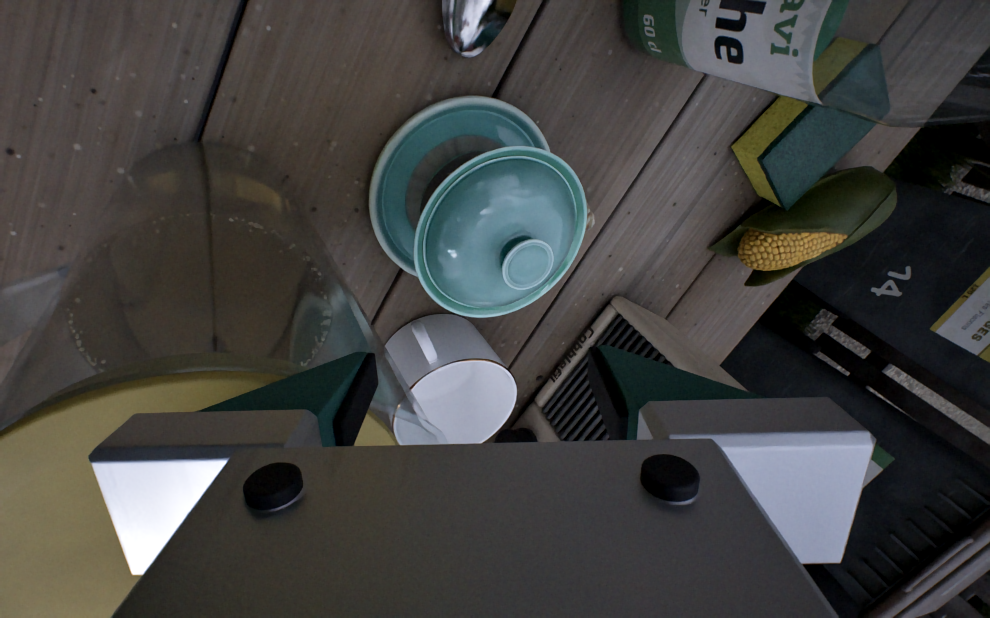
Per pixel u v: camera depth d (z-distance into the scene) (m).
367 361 0.114
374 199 0.285
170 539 0.051
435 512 0.053
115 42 0.216
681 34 0.251
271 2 0.229
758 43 0.213
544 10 0.277
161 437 0.076
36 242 0.246
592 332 0.417
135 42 0.219
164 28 0.220
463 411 0.385
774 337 1.606
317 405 0.089
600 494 0.054
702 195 0.398
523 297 0.282
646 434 0.077
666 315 0.465
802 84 0.206
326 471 0.059
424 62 0.267
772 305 1.914
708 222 0.417
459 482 0.057
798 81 0.207
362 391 0.107
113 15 0.211
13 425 0.097
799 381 1.497
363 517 0.052
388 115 0.275
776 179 0.372
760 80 0.226
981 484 1.141
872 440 0.071
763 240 0.398
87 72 0.218
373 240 0.312
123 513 0.076
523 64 0.287
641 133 0.344
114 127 0.232
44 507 0.103
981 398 1.183
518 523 0.051
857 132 0.378
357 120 0.270
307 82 0.252
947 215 1.310
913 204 1.377
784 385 1.526
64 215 0.244
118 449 0.074
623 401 0.095
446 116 0.278
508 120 0.293
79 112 0.225
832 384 1.430
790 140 0.354
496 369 0.368
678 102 0.341
